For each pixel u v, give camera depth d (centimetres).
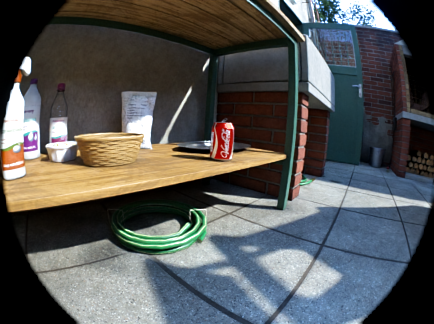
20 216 42.8
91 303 25.0
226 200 95.5
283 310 30.5
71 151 43.2
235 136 117.0
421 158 146.3
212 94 108.0
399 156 157.6
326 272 41.4
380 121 222.0
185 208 72.2
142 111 69.8
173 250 50.7
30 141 37.6
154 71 87.4
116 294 30.7
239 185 118.1
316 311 28.2
